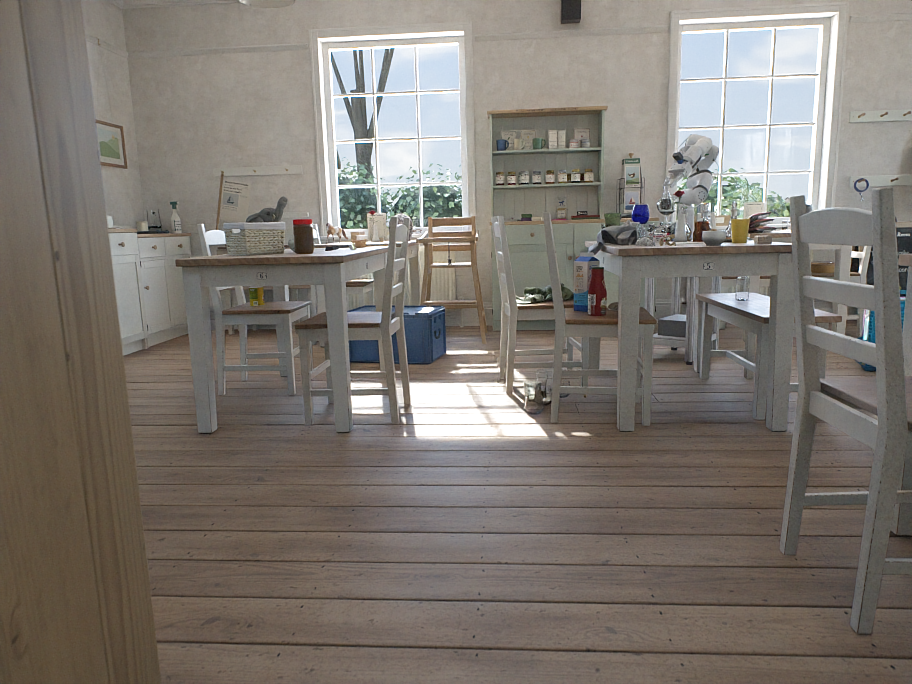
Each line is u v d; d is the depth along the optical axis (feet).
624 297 8.680
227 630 4.764
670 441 8.582
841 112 17.371
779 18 17.298
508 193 18.335
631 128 17.829
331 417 10.110
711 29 17.579
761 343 9.192
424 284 16.125
